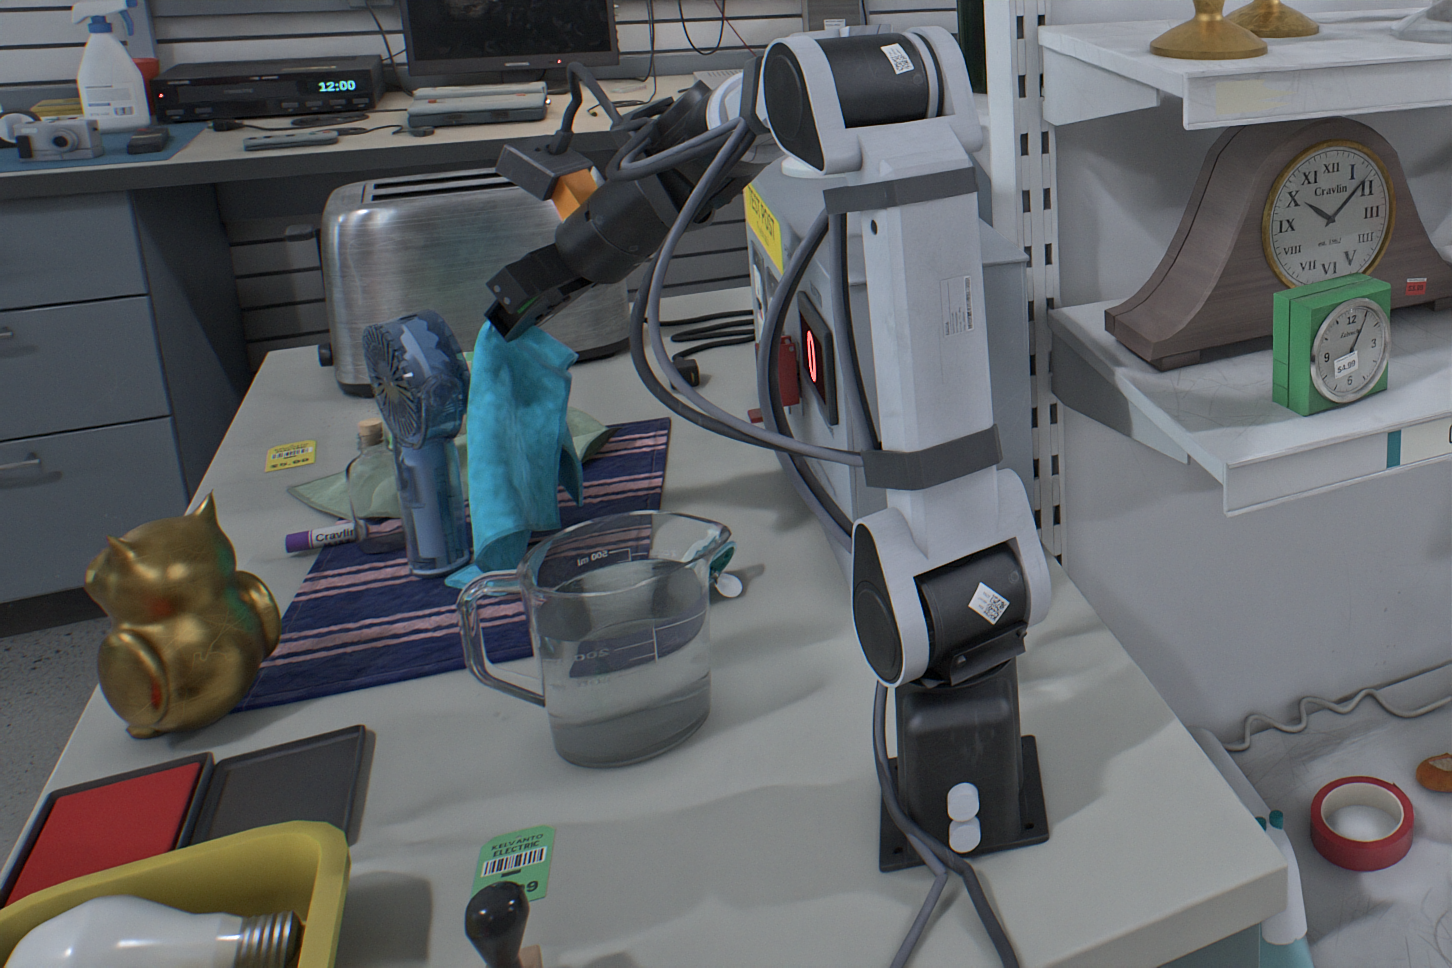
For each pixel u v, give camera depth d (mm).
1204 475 1331
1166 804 749
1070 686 856
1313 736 1396
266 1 2862
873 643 701
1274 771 1341
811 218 1049
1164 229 1252
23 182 2188
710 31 3351
